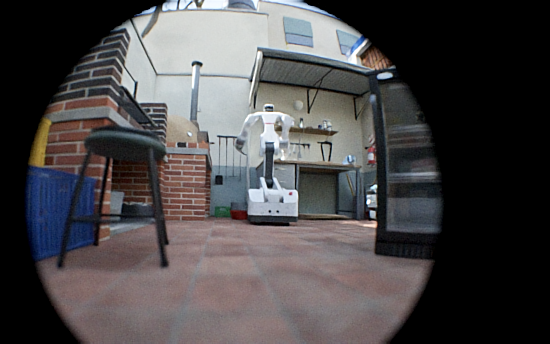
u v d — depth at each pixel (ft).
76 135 2.956
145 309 1.137
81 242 2.494
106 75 3.011
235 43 11.509
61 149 2.930
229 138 10.675
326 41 14.819
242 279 1.718
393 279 1.593
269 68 9.062
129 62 7.059
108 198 3.276
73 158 2.952
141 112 4.555
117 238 3.342
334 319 1.060
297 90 11.028
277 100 10.920
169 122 7.194
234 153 10.686
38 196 1.710
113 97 3.179
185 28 11.266
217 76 10.667
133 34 6.826
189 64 11.264
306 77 9.721
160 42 11.131
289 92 10.986
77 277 1.489
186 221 6.838
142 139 2.019
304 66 8.593
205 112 10.590
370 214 8.681
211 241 3.414
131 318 1.022
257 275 1.824
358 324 0.981
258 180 9.987
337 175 10.833
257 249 2.891
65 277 1.441
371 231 5.009
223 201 10.606
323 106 11.143
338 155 11.168
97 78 2.989
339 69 8.242
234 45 11.502
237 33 11.530
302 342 0.871
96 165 2.993
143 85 8.789
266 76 9.979
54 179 1.964
